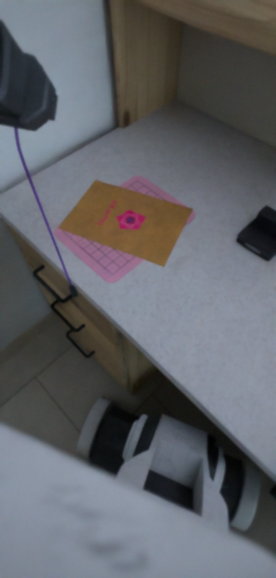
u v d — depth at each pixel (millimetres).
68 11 714
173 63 956
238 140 938
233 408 543
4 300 1141
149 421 657
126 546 51
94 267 701
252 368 579
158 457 572
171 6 626
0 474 57
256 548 59
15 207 805
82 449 1048
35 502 54
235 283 676
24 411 1262
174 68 971
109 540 51
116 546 51
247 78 855
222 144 929
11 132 782
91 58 814
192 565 51
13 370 1350
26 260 1008
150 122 993
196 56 923
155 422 645
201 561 52
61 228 760
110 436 1006
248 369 578
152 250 723
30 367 1355
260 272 690
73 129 907
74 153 917
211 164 883
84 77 832
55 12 697
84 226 764
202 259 712
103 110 942
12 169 846
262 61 805
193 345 603
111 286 677
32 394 1296
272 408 543
